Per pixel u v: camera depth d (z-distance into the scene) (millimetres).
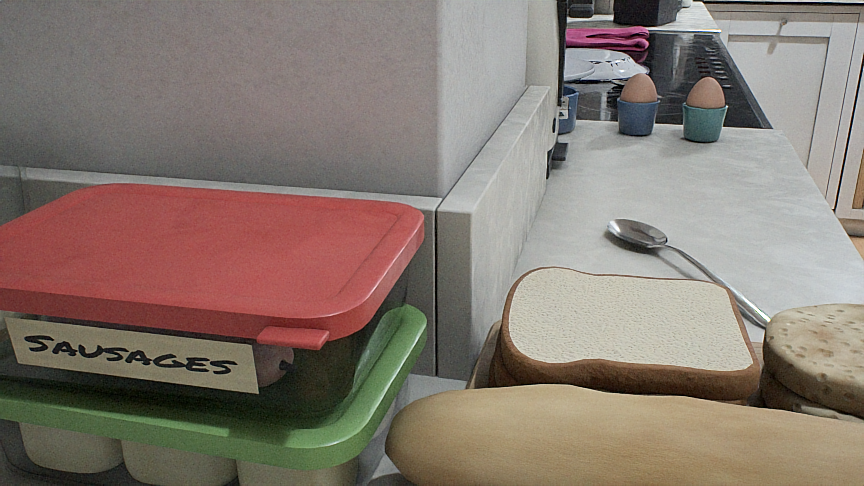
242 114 444
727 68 1426
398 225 369
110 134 469
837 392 345
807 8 2893
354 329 297
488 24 515
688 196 746
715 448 288
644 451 291
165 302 298
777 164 843
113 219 385
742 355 354
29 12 453
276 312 288
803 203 726
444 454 312
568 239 647
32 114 478
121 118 464
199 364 312
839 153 3044
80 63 457
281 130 441
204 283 316
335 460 310
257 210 396
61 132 477
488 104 539
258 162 452
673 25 1983
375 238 360
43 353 329
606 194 753
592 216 697
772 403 375
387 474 372
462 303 430
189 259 339
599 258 610
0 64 470
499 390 329
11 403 336
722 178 798
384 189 439
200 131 454
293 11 415
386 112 423
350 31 412
